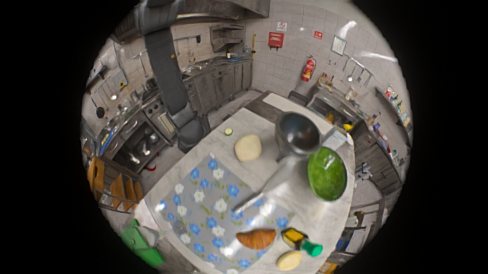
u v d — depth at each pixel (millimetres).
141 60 569
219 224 218
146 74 785
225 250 146
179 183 295
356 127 939
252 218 240
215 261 101
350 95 962
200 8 561
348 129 794
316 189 267
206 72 1179
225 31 1329
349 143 424
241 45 1781
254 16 1022
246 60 1668
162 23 56
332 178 285
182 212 221
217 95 1663
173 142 1379
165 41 107
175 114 324
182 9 107
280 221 227
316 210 233
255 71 2123
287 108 624
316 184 294
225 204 270
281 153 317
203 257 105
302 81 1584
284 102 670
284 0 503
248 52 1774
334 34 548
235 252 143
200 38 1120
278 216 241
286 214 243
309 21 649
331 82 1114
